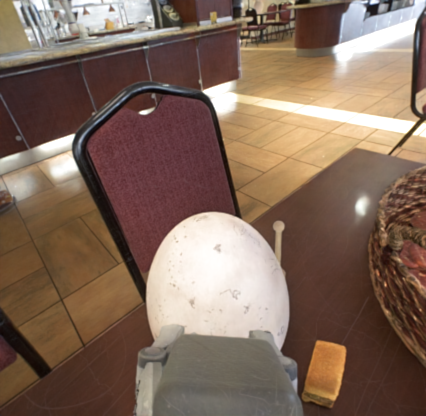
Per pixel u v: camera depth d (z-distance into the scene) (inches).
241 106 135.28
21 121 95.84
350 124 102.35
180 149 27.21
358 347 11.42
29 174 98.41
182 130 26.94
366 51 211.88
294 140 96.58
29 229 70.86
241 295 7.80
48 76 96.17
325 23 200.62
